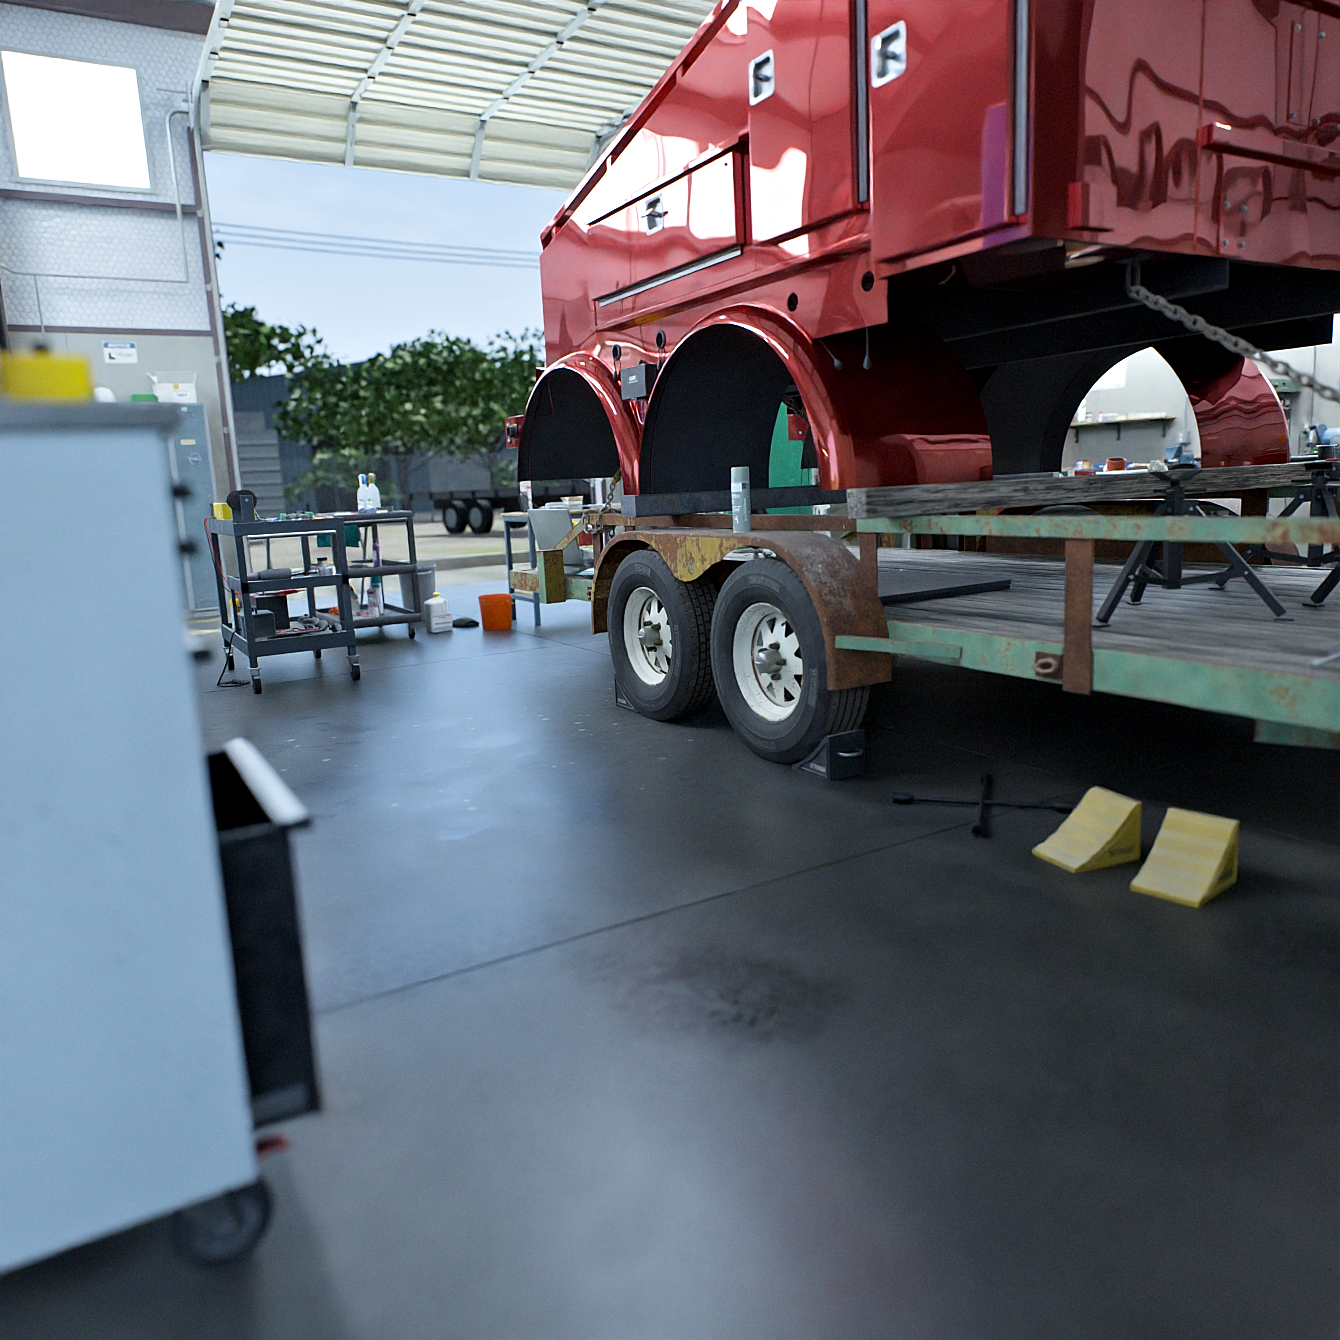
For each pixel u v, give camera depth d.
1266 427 4.203
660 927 2.278
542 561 5.268
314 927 2.366
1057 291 3.266
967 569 4.843
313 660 6.249
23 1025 1.107
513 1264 1.310
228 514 5.659
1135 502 5.123
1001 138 2.379
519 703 4.717
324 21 7.649
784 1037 1.809
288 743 4.159
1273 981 1.920
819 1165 1.470
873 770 3.394
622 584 4.307
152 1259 1.349
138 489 1.100
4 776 1.069
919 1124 1.551
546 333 4.832
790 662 3.464
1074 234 2.459
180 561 8.816
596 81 8.987
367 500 7.097
